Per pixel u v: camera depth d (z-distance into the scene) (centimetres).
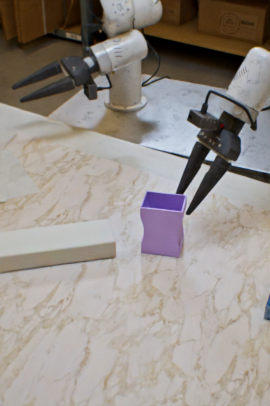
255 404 100.7
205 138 126.2
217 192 150.3
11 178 151.9
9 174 153.3
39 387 102.0
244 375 105.4
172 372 105.4
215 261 129.3
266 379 104.9
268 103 200.2
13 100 365.7
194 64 418.5
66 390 101.7
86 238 127.4
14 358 106.7
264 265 128.8
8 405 99.0
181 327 113.9
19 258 123.3
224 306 118.7
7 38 417.4
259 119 191.0
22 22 406.0
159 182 152.8
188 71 408.7
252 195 149.7
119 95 190.8
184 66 415.1
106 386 102.6
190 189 150.7
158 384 103.3
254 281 124.7
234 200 147.6
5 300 118.0
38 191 147.8
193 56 429.8
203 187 125.0
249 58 121.1
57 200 145.1
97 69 162.1
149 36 458.1
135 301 118.9
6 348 108.4
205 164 172.1
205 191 125.3
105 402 100.0
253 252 132.1
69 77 157.0
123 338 111.2
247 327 114.4
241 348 110.3
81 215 140.7
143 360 107.3
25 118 177.6
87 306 117.4
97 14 458.6
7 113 179.7
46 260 125.2
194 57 428.4
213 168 123.8
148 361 107.2
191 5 414.9
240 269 127.5
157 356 108.1
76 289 121.1
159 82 210.5
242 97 121.0
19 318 114.3
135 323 114.3
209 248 132.7
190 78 399.7
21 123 175.1
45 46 435.4
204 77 401.7
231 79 400.6
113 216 140.8
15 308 116.4
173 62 420.0
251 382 104.3
